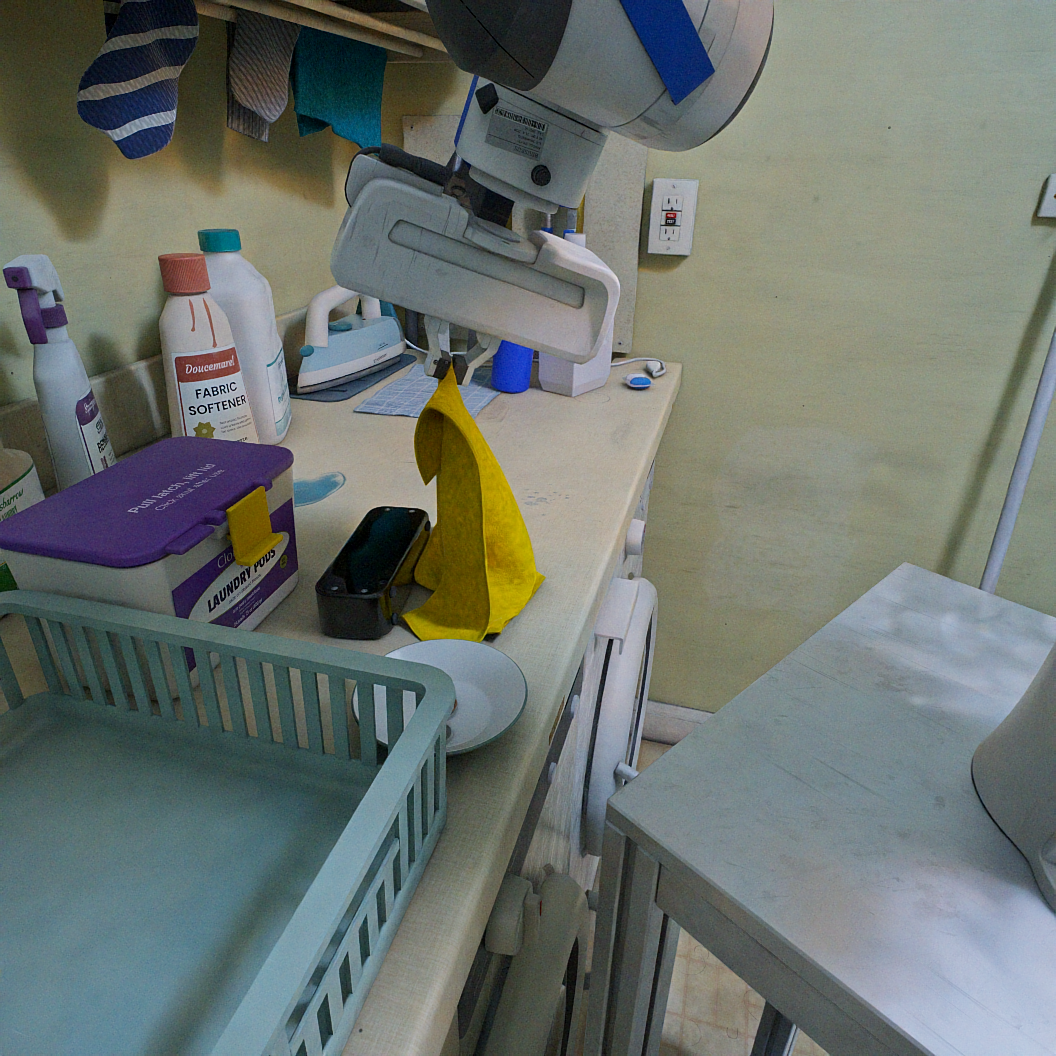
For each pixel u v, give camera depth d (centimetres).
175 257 74.5
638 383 118.7
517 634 58.9
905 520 137.2
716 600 155.9
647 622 109.0
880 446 132.6
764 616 154.4
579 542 72.9
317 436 98.3
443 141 129.0
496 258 49.3
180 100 94.4
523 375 115.7
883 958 33.7
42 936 35.6
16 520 48.1
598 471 89.1
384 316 130.2
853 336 125.8
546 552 71.0
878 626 57.5
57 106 78.2
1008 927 35.2
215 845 40.4
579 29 31.4
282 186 117.1
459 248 48.4
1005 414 124.5
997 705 49.5
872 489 136.4
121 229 88.4
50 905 37.1
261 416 92.1
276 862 39.5
